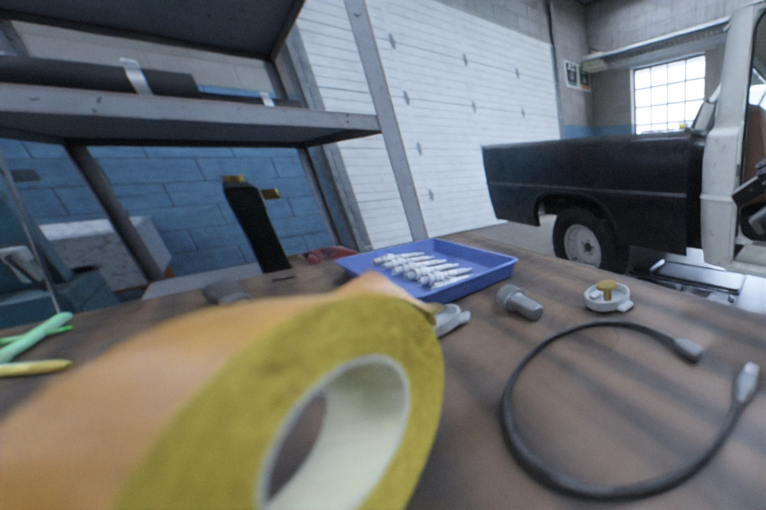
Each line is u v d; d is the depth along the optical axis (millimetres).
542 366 266
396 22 3281
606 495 159
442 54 3705
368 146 3241
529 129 4897
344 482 142
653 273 2398
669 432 200
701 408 219
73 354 295
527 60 4679
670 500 160
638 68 5381
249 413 96
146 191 2250
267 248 849
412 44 3429
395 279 461
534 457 185
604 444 192
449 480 172
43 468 72
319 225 3053
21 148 1883
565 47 5323
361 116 611
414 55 3461
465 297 402
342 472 146
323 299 126
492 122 4358
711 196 1381
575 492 162
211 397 88
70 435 76
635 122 5737
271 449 102
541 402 227
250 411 96
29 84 386
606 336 309
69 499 70
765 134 1373
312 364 116
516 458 184
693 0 4439
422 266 457
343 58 2980
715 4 4283
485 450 190
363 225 3305
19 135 727
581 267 505
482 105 4200
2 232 1018
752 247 1449
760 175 326
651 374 254
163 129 789
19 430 76
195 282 1098
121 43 2091
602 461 182
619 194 1700
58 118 581
